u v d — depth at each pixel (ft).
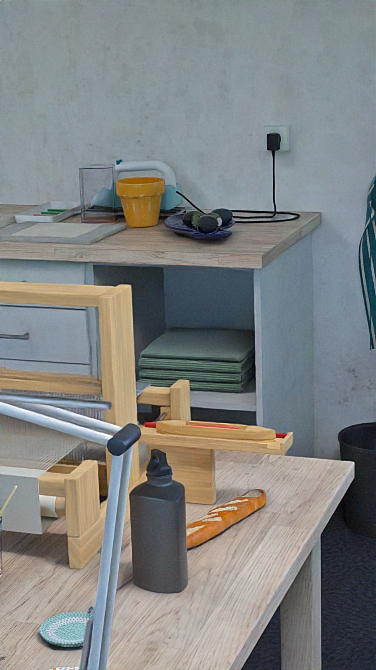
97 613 3.914
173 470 6.990
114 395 6.528
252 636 5.628
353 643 10.500
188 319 13.372
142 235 11.906
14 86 13.535
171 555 5.921
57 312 11.747
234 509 6.695
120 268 12.209
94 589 6.039
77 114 13.387
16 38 13.391
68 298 6.524
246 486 7.214
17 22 13.342
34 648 5.516
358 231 12.746
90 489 6.299
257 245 11.279
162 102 13.058
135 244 11.501
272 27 12.506
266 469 7.456
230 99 12.823
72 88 13.332
